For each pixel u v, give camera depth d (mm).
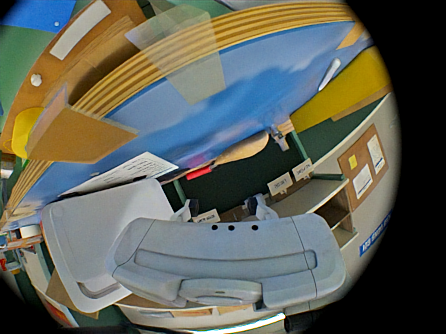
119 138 76
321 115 215
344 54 65
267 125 317
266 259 65
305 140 678
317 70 89
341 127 587
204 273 68
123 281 59
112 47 405
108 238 135
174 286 59
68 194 133
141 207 188
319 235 59
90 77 478
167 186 886
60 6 245
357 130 526
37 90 426
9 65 285
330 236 53
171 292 55
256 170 750
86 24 307
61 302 147
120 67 60
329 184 414
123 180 200
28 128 437
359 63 73
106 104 57
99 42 369
